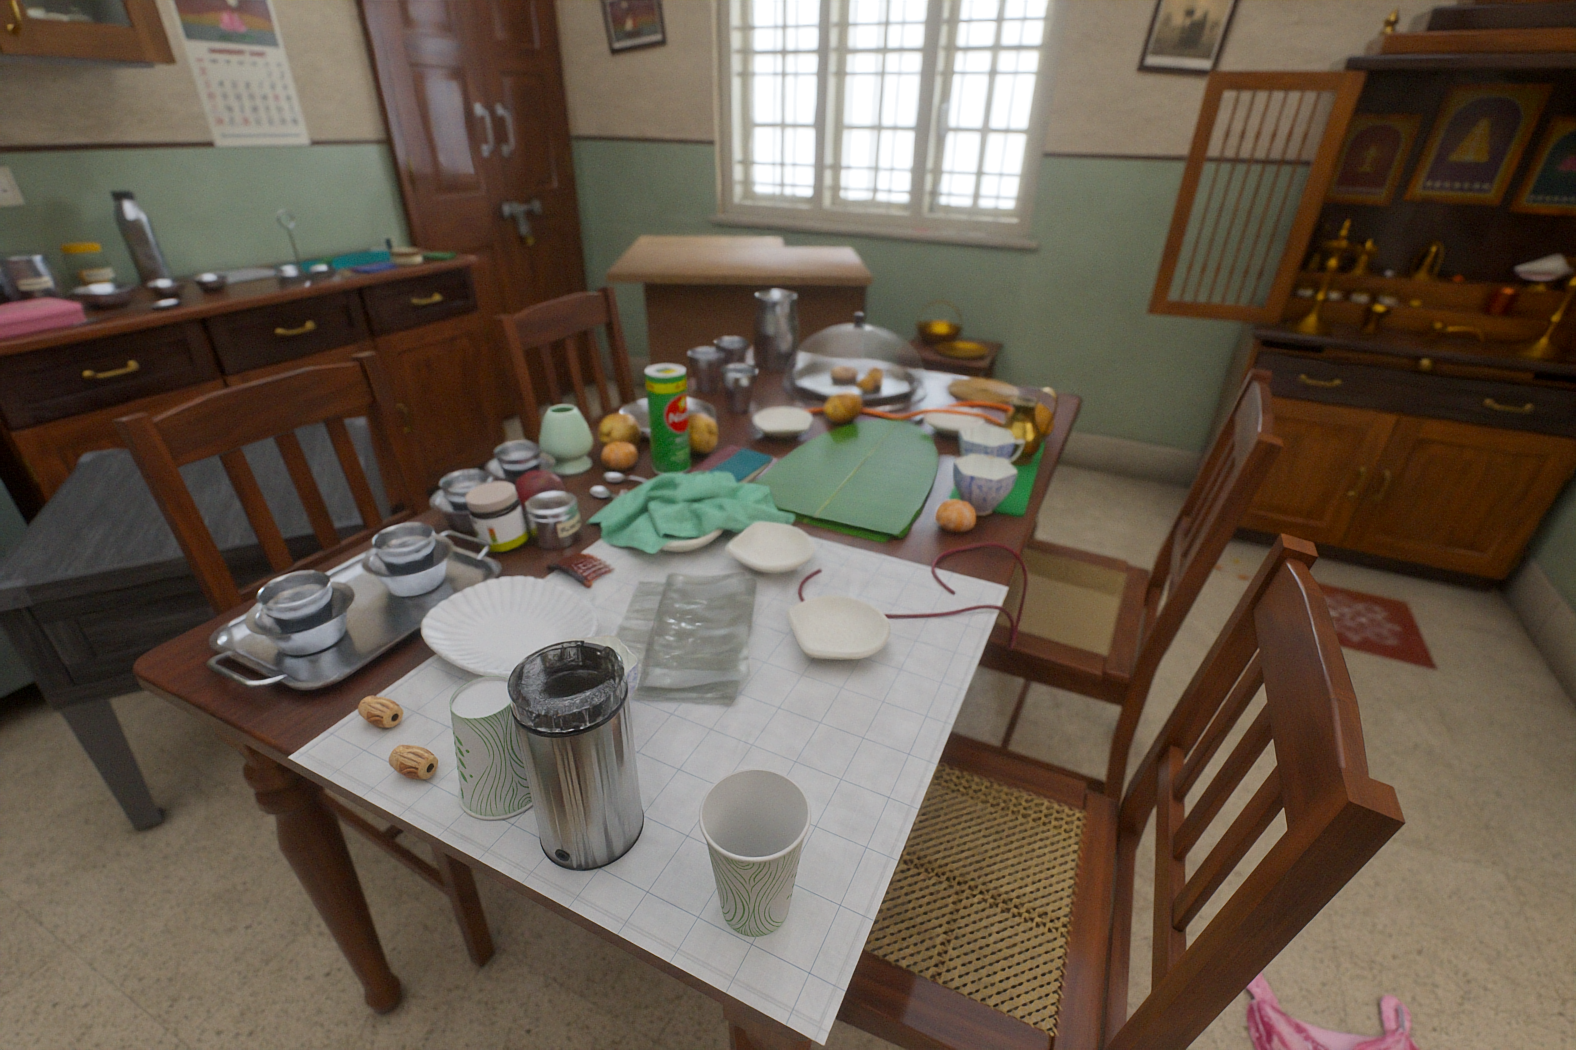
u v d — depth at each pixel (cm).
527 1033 117.6
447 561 100.1
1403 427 221.7
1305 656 62.9
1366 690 192.8
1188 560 116.1
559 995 122.7
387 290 235.3
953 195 296.6
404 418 251.6
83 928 131.3
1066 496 289.9
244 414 114.0
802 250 281.9
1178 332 276.5
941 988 80.6
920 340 303.5
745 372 154.8
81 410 173.1
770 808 56.6
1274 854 54.2
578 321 176.2
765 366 179.4
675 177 338.5
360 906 107.7
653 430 122.9
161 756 166.3
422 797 65.9
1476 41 190.7
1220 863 65.5
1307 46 226.8
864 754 71.2
